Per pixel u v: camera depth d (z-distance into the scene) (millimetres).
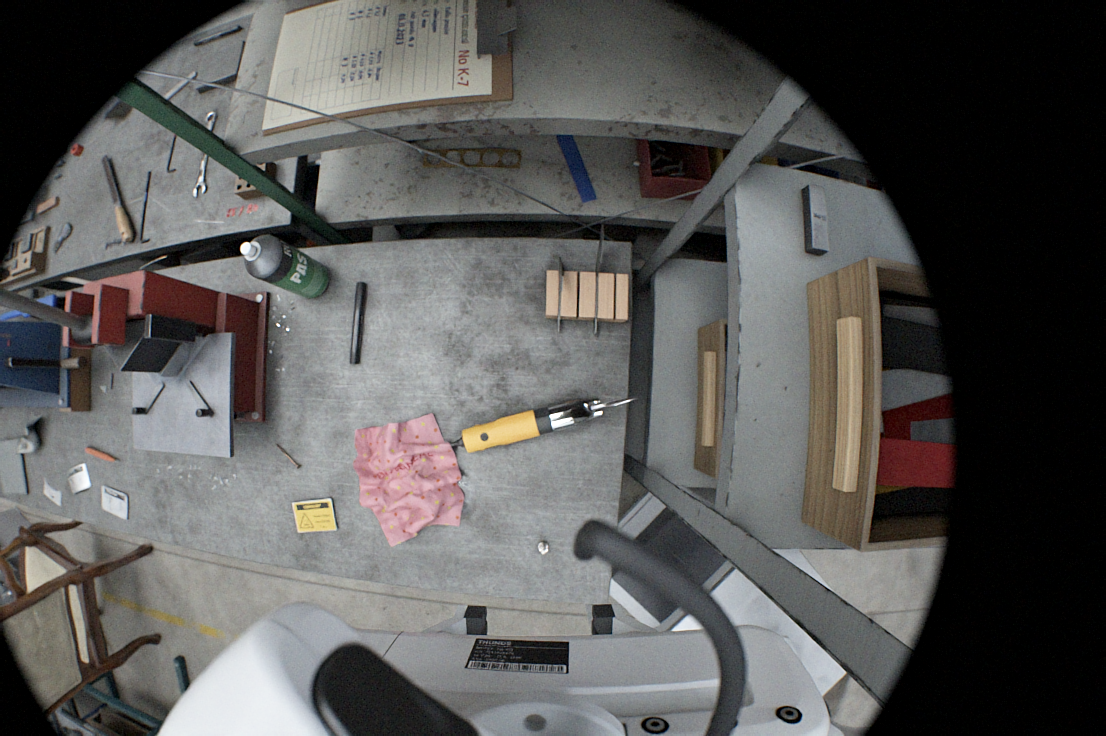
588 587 712
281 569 1779
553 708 107
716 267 665
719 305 672
